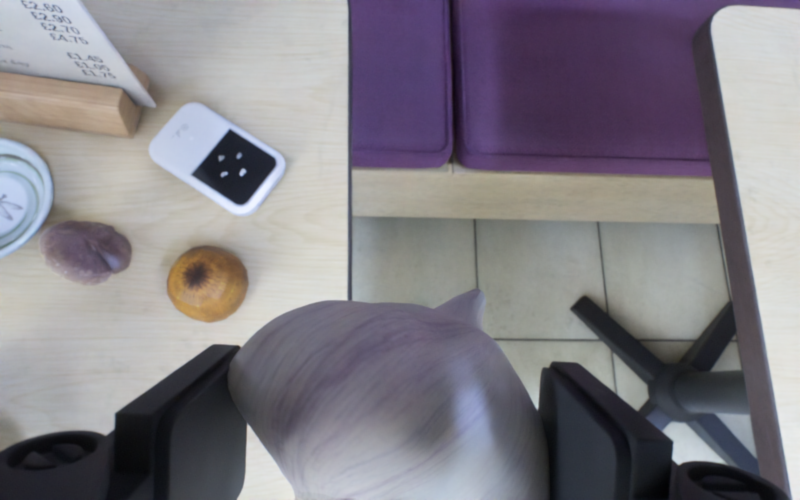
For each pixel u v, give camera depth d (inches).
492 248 46.55
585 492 3.16
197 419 3.12
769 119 17.79
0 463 2.31
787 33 18.85
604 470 2.91
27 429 13.66
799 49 18.69
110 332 14.47
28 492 2.09
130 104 15.59
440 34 31.72
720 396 35.00
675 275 46.97
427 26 31.61
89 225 14.14
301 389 3.17
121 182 15.68
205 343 14.55
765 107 17.91
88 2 17.33
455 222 47.01
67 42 13.28
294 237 15.56
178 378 3.25
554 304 45.50
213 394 3.38
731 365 45.02
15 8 12.20
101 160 15.84
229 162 15.52
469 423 3.47
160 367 14.30
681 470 2.59
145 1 17.48
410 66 30.51
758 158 17.34
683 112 31.02
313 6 17.86
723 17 18.87
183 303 13.80
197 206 15.63
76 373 14.12
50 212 15.29
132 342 14.43
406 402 3.11
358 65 30.17
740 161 17.26
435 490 3.46
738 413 34.51
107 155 15.89
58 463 2.45
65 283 14.76
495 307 45.09
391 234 46.31
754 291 16.06
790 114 17.90
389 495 3.39
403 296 44.83
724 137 17.59
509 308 45.14
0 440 13.55
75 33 12.87
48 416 13.78
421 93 30.22
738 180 17.06
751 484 2.56
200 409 3.16
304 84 17.00
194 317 14.18
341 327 3.41
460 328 4.04
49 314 14.50
